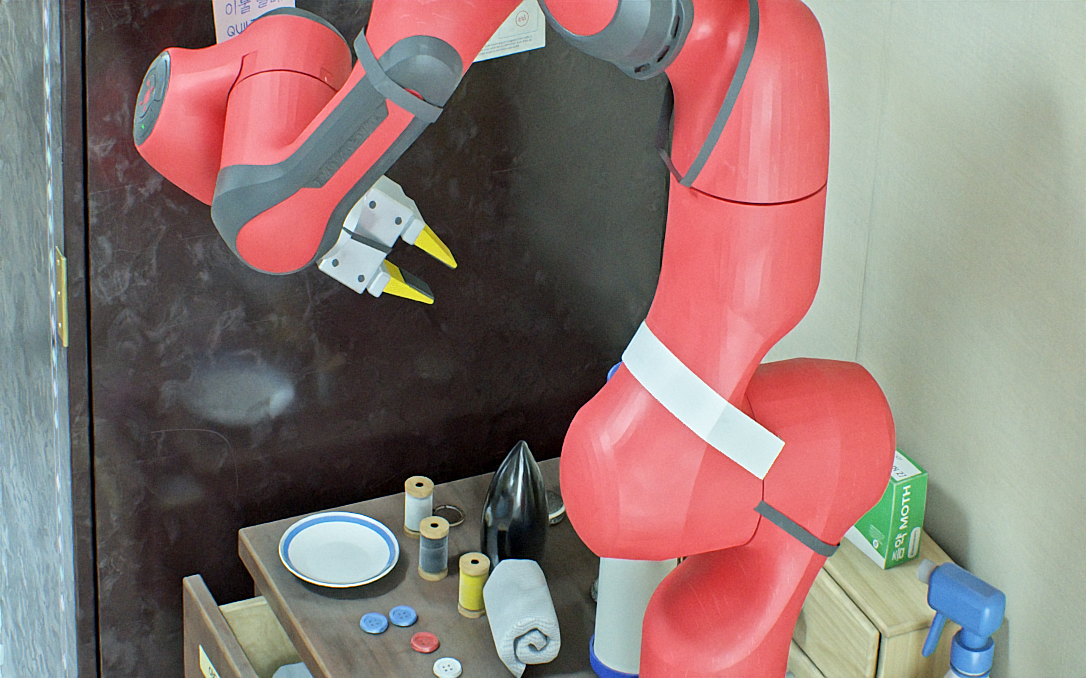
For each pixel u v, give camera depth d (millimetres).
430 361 2558
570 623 2379
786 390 1912
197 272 2406
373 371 2533
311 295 2470
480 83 2467
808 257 1842
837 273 2352
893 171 2246
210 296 2421
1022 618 2155
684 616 1960
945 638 2157
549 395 2638
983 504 2187
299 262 2053
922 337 2239
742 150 1795
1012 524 2151
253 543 2451
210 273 2412
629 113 2555
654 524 1870
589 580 2436
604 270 2611
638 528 1869
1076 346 2039
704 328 1844
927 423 2250
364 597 2392
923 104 2190
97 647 2518
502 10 1933
